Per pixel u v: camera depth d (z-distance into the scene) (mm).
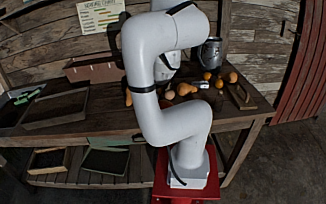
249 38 1044
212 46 863
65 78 1136
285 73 1226
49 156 1323
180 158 454
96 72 940
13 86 1185
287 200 954
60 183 1114
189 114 338
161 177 520
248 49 1102
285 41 1029
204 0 895
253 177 1208
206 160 466
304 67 1105
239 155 891
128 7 885
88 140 765
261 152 1384
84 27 946
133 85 283
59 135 684
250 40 1054
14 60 1038
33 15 851
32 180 1127
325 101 1382
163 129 317
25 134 701
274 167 1227
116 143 781
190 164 447
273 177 1156
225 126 732
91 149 1333
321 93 1285
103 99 855
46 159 1297
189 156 423
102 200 1236
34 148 1409
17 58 1031
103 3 859
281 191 1034
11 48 973
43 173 1175
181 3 263
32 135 691
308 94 1294
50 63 1088
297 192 970
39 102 840
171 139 333
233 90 770
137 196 1246
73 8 862
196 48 1063
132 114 736
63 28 937
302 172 1092
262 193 1076
